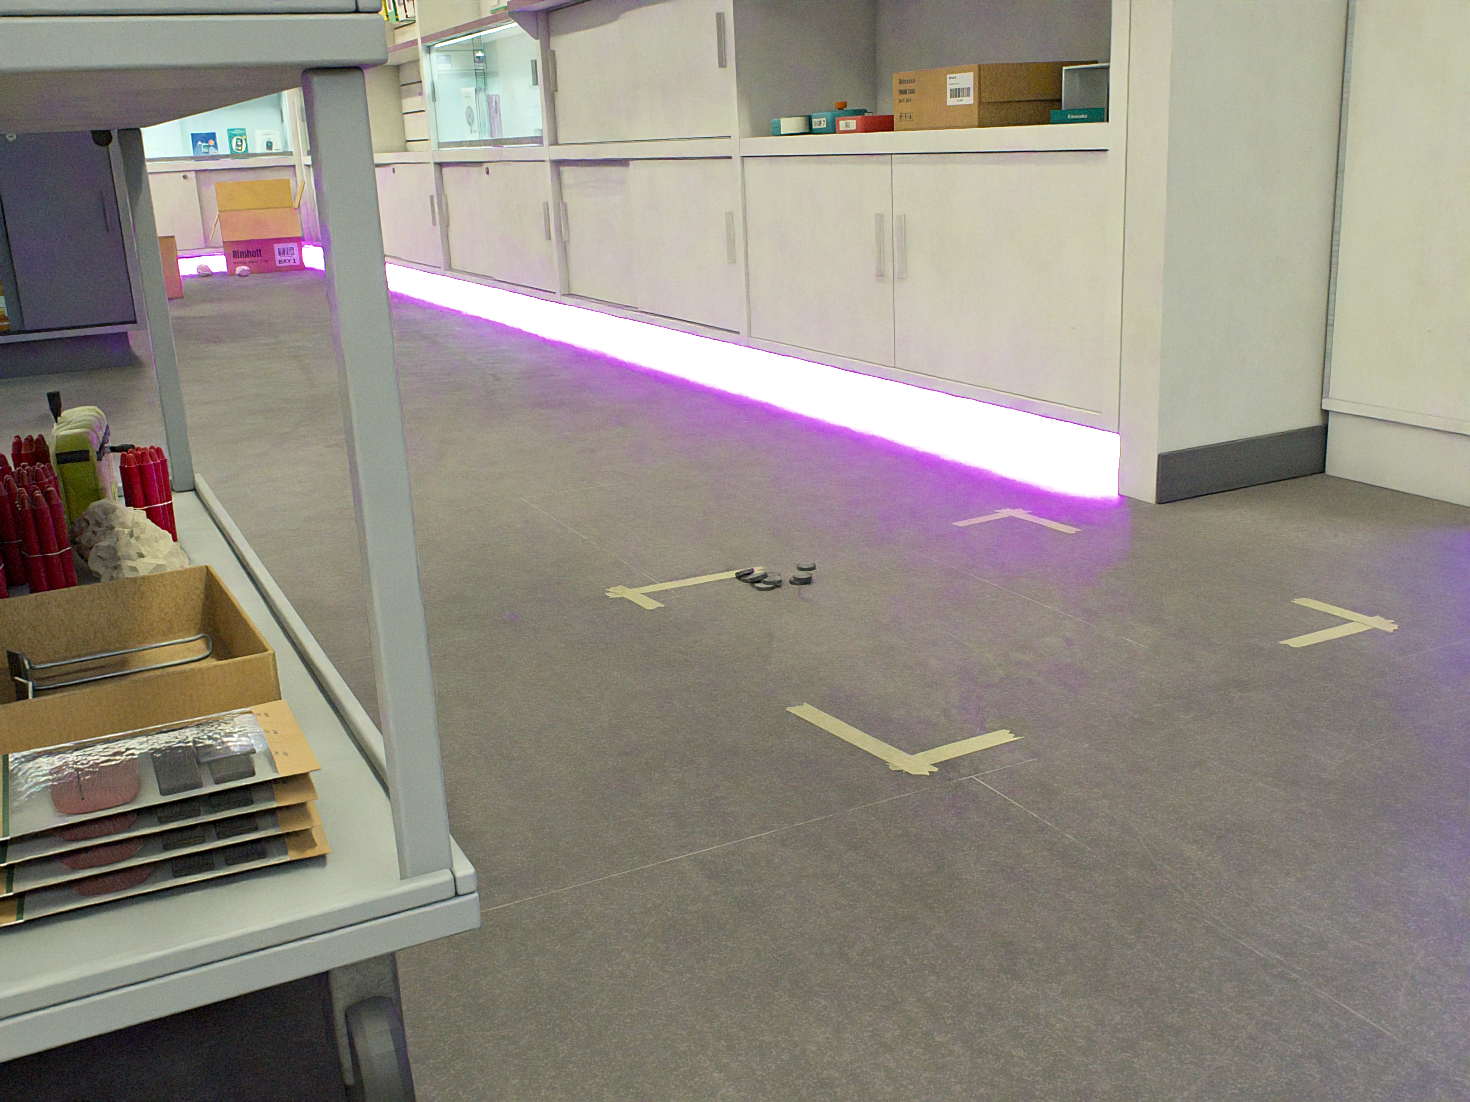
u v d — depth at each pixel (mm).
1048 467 2339
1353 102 2048
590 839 1170
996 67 2365
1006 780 1238
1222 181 2007
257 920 726
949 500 2165
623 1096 854
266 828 809
